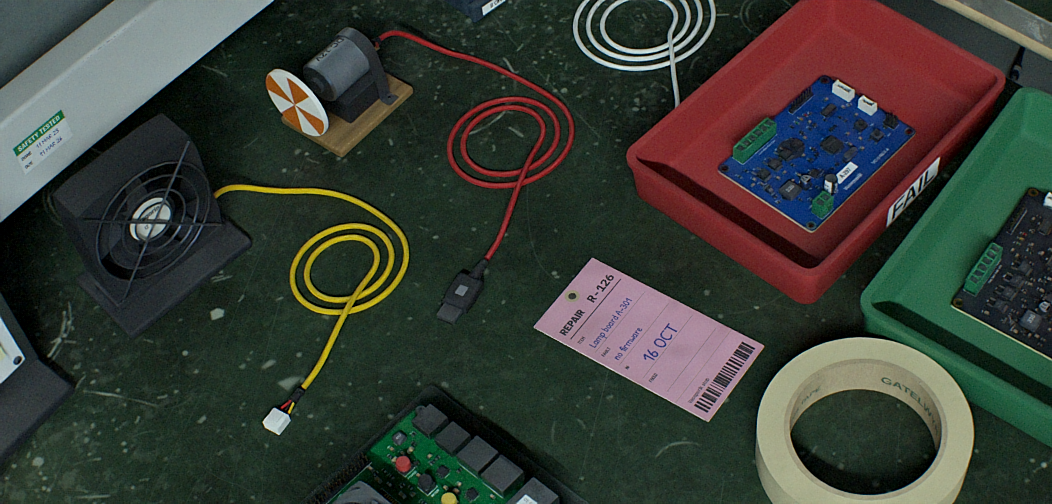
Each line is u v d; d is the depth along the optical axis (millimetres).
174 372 830
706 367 797
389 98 930
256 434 800
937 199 808
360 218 885
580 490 761
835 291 820
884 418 768
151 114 956
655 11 967
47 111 824
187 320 852
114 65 848
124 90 864
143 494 783
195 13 878
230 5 898
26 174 834
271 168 916
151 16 851
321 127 894
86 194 794
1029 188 841
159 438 804
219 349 837
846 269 823
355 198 891
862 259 831
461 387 807
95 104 851
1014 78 1629
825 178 846
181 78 973
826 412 774
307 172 911
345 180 904
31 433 811
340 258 868
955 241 827
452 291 836
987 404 755
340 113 923
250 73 969
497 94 935
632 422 783
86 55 829
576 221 868
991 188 848
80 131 852
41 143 831
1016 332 782
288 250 876
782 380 761
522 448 780
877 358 763
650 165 868
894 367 758
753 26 951
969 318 795
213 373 827
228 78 969
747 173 868
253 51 982
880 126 880
